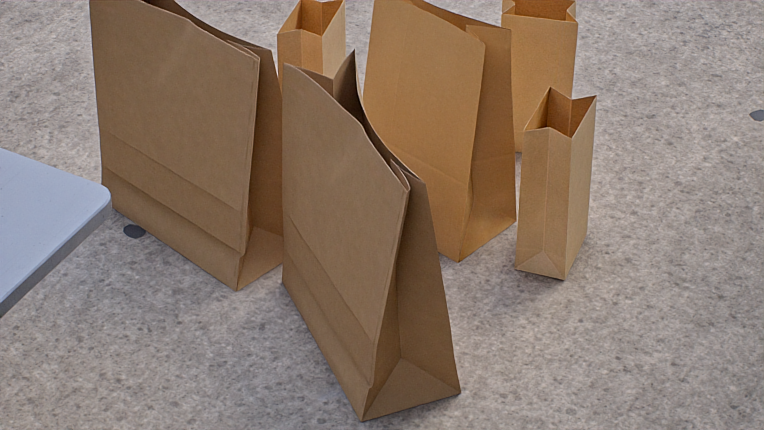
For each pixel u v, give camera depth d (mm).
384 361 2329
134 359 2465
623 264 2631
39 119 2929
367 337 2300
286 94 2374
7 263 1479
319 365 2457
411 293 2301
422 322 2323
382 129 2636
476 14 3190
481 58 2447
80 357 2468
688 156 2847
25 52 3093
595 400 2401
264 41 3117
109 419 2371
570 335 2506
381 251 2226
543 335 2506
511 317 2537
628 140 2882
